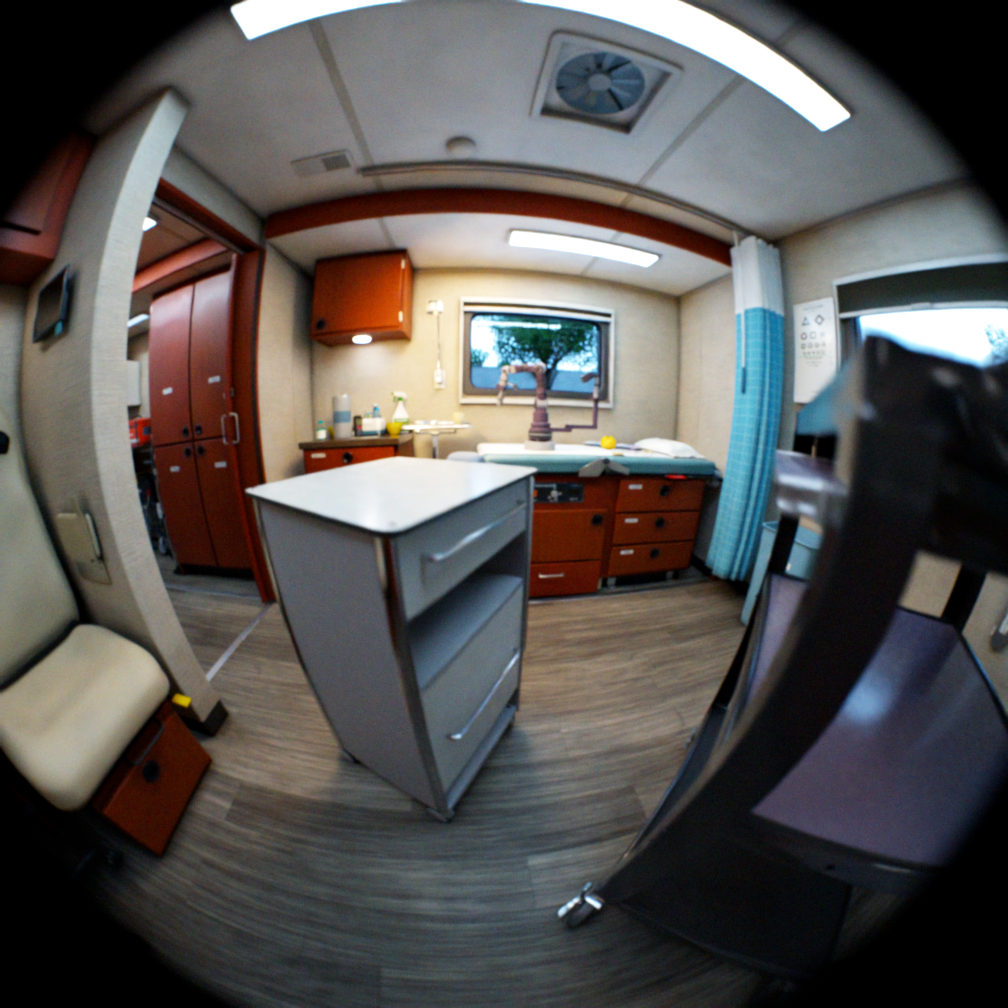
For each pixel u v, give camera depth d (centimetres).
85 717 21.9
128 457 49.9
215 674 93.5
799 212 73.5
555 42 28.7
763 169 59.2
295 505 40.9
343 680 52.5
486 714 68.6
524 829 58.0
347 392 194.8
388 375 195.2
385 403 200.2
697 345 187.6
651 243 129.5
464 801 66.3
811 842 9.9
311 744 76.9
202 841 31.7
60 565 39.1
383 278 149.6
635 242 131.9
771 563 62.5
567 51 32.8
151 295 105.5
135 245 32.8
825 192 52.6
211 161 47.4
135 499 53.1
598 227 122.9
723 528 159.0
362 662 46.1
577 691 109.1
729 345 156.9
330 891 33.9
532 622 153.8
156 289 102.5
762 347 118.1
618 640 137.7
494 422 211.7
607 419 218.9
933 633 25.6
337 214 105.3
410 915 32.6
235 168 57.7
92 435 37.4
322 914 27.3
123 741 27.6
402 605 36.9
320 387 191.2
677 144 63.8
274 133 48.9
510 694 83.1
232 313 107.5
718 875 27.9
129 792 23.2
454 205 111.6
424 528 40.4
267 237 102.7
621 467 154.9
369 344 187.6
